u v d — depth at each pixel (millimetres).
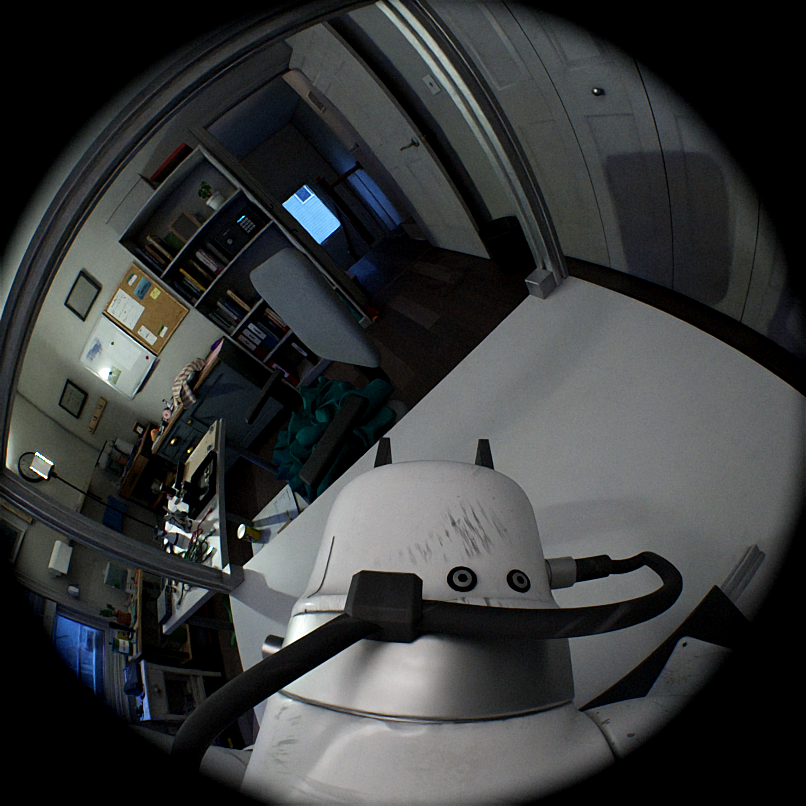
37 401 1359
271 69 1091
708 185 435
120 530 1632
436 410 477
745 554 125
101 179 137
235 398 1950
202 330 1983
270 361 2128
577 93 552
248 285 1969
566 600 231
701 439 217
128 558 354
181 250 1404
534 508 309
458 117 1067
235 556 1736
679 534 192
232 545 1821
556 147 871
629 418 289
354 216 3069
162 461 2305
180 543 796
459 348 1577
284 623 402
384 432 877
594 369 349
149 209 1223
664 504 218
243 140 2884
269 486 1919
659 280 972
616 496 258
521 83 672
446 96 968
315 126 3342
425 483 86
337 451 650
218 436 1049
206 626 740
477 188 1522
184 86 122
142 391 1936
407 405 1573
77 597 905
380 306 2360
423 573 62
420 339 1815
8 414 173
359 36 771
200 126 1159
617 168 723
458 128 1147
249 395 1990
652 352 303
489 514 78
